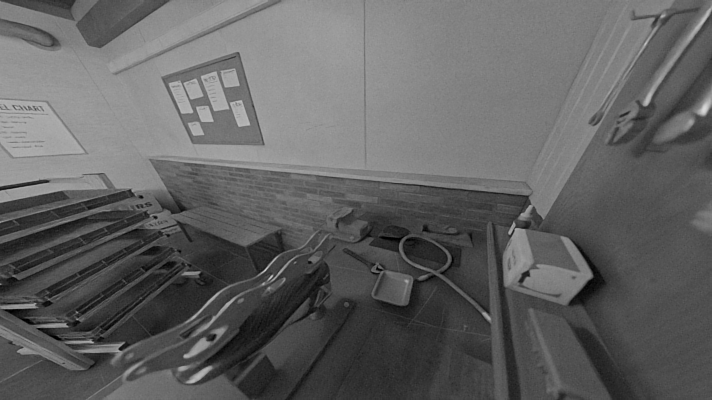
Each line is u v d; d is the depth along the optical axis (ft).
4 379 3.329
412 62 2.870
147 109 7.099
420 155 3.468
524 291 1.037
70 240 2.901
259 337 0.921
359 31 2.982
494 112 2.722
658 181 0.776
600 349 0.776
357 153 4.028
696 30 0.649
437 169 3.451
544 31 2.188
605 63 1.683
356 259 2.356
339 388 1.172
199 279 5.094
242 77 4.348
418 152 3.458
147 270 3.981
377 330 1.502
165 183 8.617
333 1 2.948
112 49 6.251
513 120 2.672
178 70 5.300
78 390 3.161
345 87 3.488
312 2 3.080
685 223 0.644
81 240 3.028
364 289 1.904
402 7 2.628
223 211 7.184
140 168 8.011
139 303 3.811
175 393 1.165
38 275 3.164
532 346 0.792
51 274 3.181
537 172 2.562
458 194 3.035
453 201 3.123
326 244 1.409
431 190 3.202
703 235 0.589
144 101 6.920
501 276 1.172
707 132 0.525
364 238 2.816
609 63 1.631
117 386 3.201
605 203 1.024
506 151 2.875
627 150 0.982
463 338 1.437
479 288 1.886
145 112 7.276
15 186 3.325
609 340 0.783
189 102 5.704
